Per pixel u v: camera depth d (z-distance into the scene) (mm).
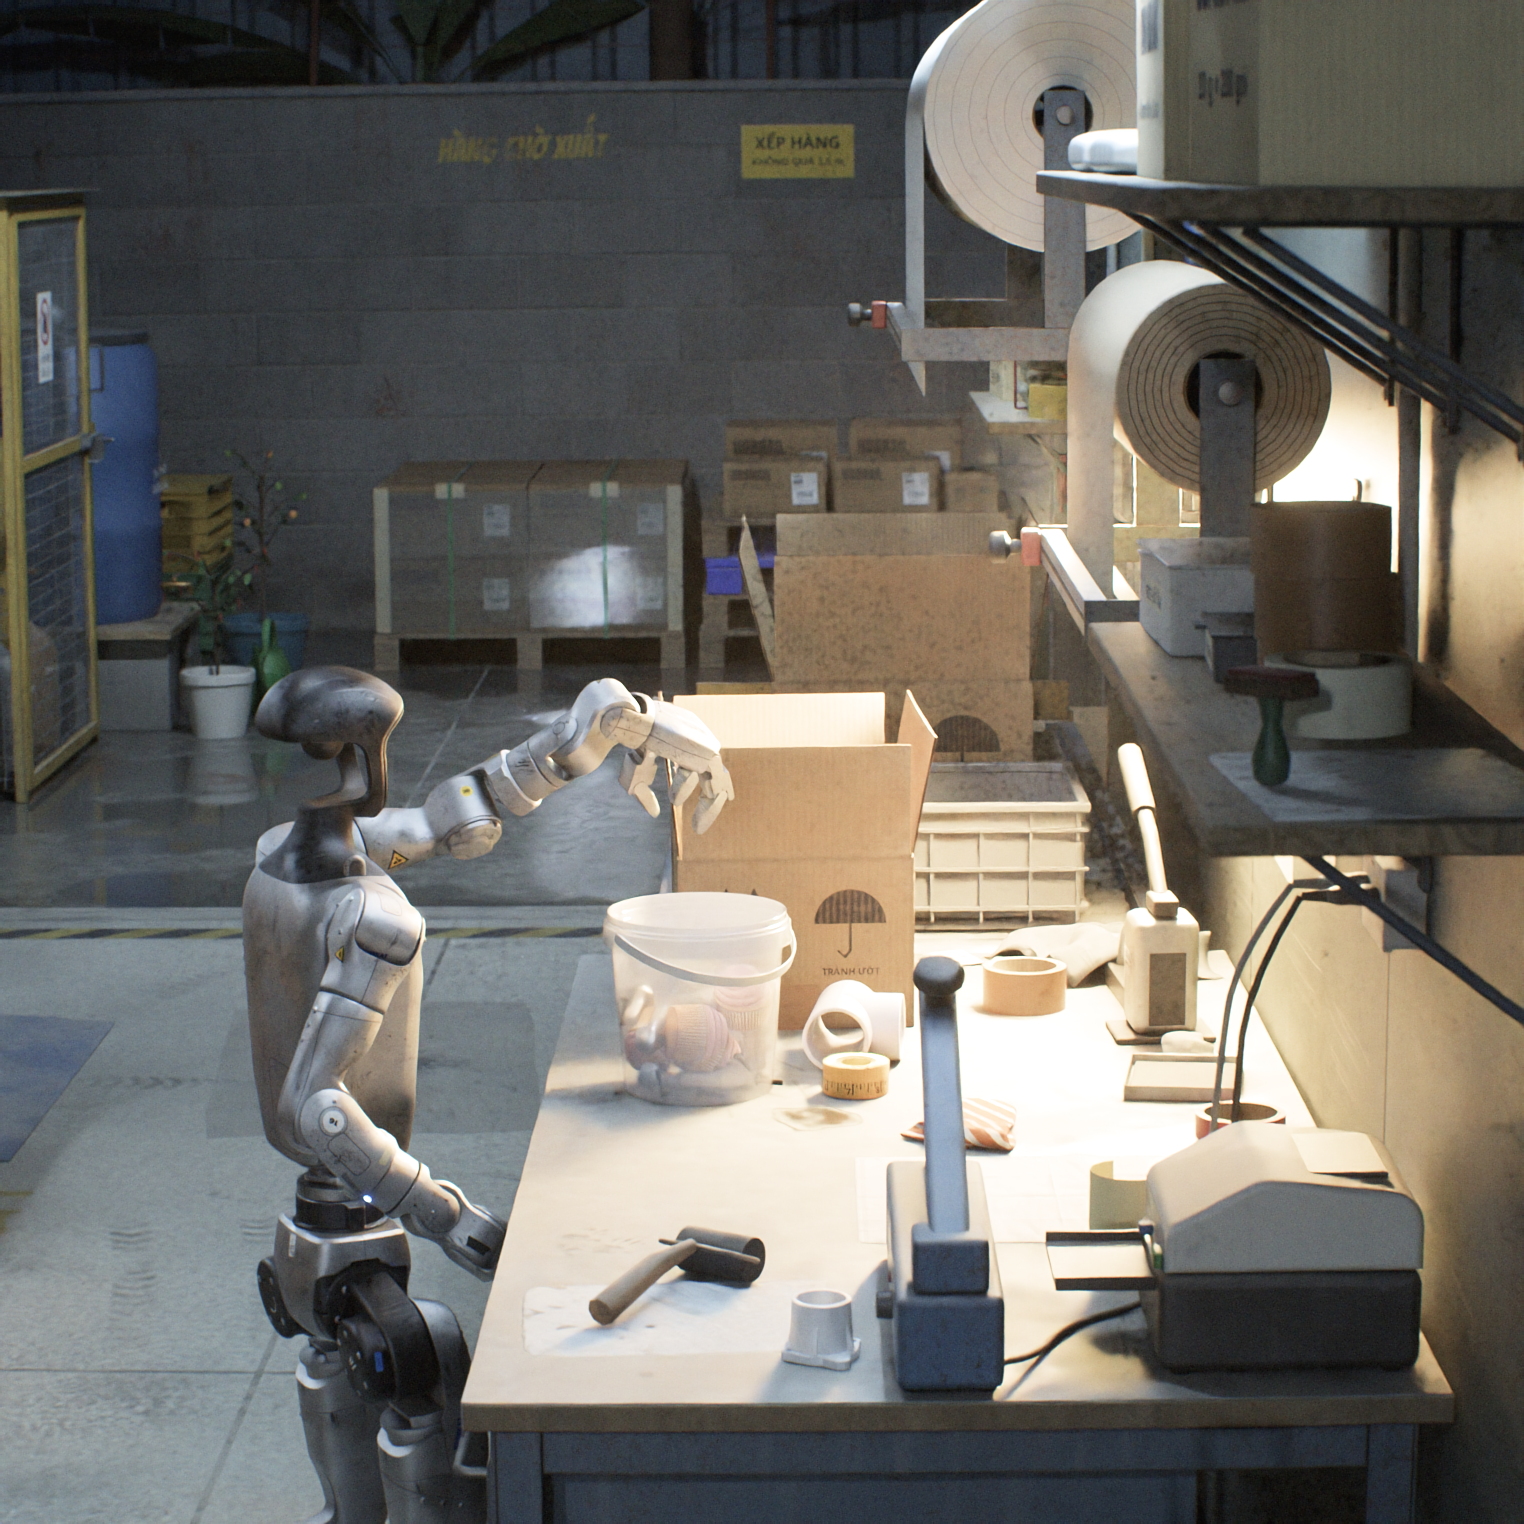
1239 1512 4432
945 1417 2928
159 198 14157
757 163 14111
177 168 14137
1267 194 2198
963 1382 2925
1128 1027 4132
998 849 4674
